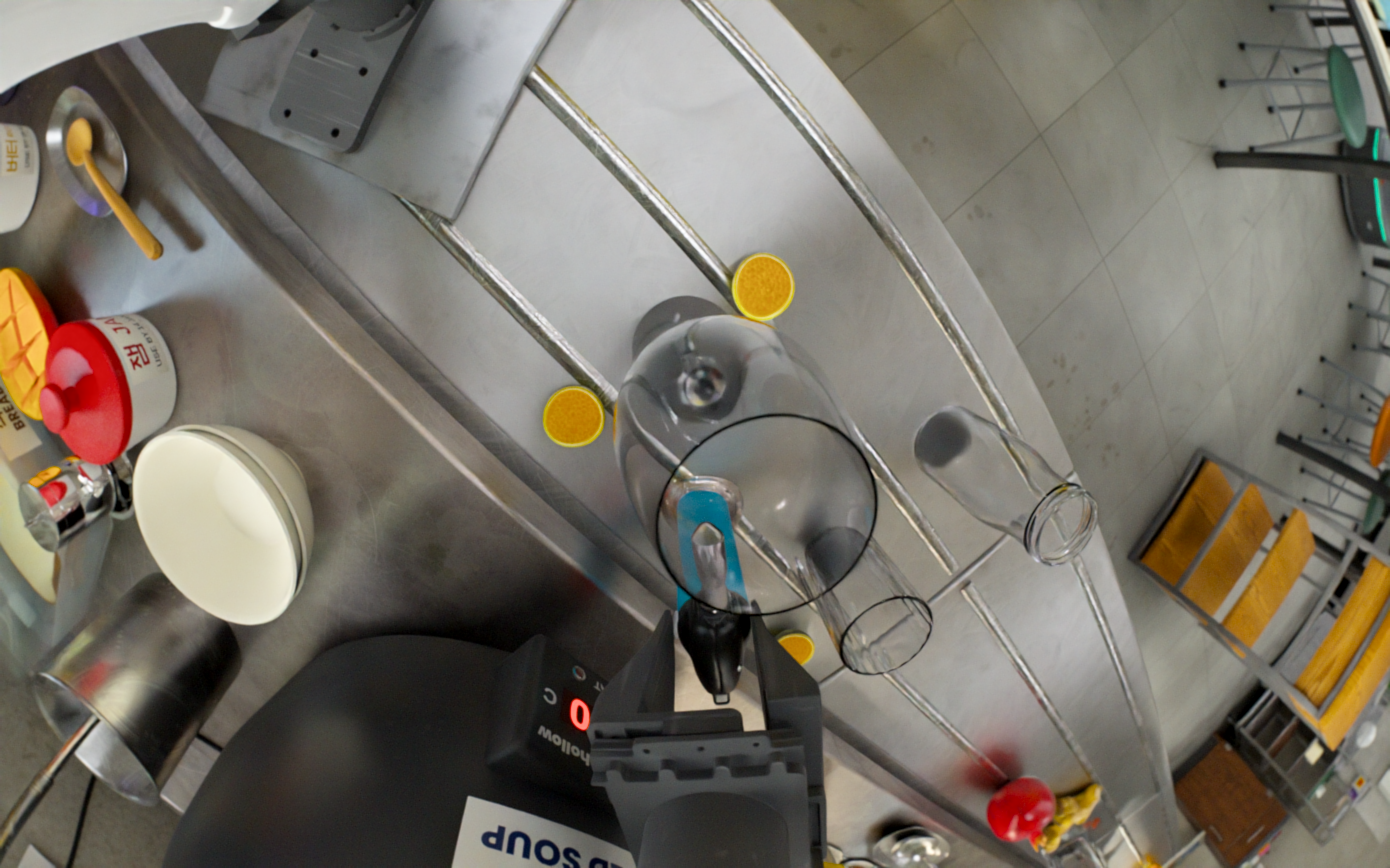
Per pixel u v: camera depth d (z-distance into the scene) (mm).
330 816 170
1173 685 1980
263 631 331
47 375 193
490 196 300
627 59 279
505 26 253
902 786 502
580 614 343
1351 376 1233
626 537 386
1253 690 2304
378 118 263
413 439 293
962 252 1168
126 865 236
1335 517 1825
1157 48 983
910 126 1060
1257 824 1652
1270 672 910
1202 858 2000
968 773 549
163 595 285
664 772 172
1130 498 1485
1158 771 680
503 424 349
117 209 204
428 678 269
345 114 251
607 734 191
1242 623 1155
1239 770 2017
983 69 1016
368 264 305
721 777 171
